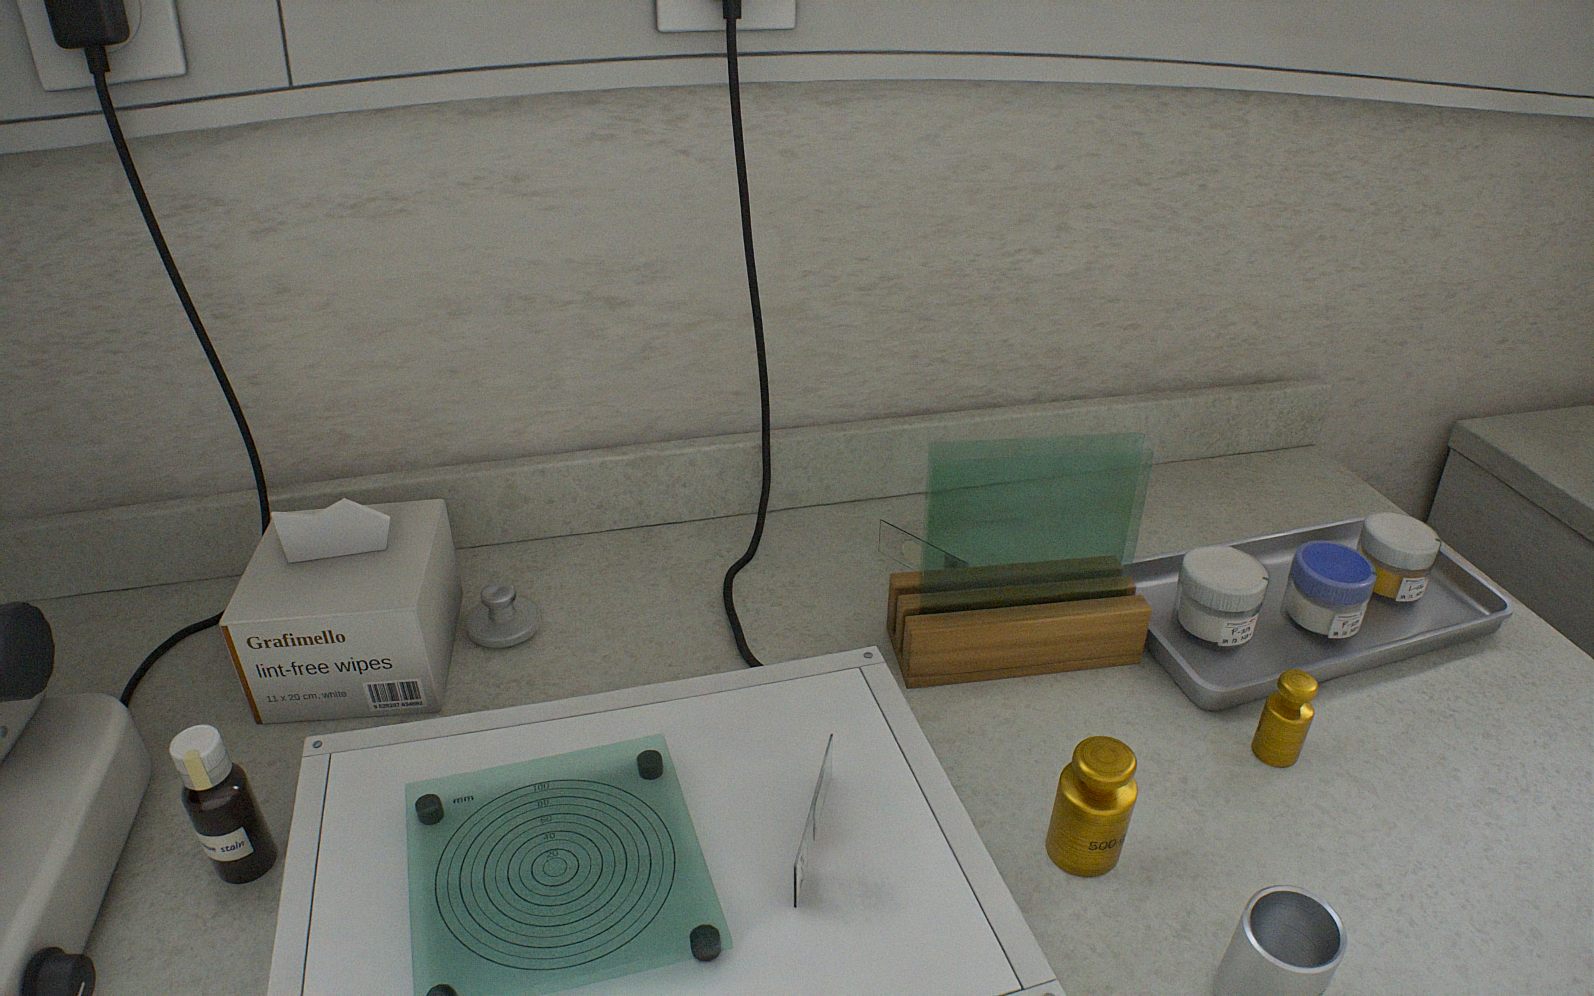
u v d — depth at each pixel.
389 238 0.629
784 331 0.733
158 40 0.488
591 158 0.639
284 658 0.525
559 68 0.565
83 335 0.599
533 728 0.480
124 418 0.634
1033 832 0.493
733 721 0.488
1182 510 0.770
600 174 0.645
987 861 0.414
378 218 0.620
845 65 0.606
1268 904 0.399
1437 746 0.536
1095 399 0.802
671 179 0.659
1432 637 0.593
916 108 0.676
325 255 0.622
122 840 0.445
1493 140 0.805
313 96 0.535
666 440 0.752
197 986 0.396
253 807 0.442
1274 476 0.820
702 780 0.454
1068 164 0.723
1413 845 0.474
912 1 0.596
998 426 0.774
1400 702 0.571
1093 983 0.415
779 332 0.733
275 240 0.608
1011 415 0.774
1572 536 0.813
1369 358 0.889
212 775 0.418
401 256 0.637
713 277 0.700
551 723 0.484
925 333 0.763
